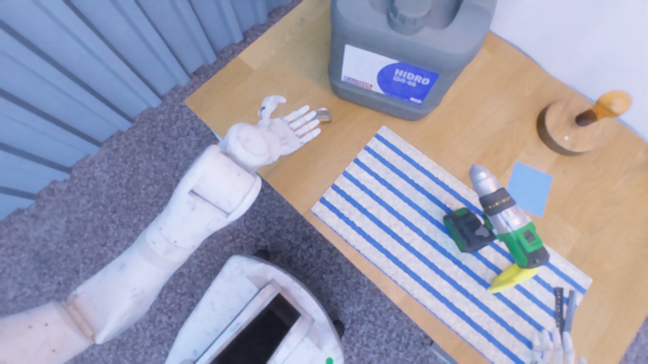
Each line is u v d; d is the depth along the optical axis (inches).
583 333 27.47
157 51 54.61
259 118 32.61
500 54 35.05
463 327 27.35
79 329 17.65
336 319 50.82
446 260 28.85
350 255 29.01
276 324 35.33
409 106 29.38
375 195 30.41
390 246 29.13
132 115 62.30
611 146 32.23
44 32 41.21
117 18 46.81
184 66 63.19
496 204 21.47
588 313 27.91
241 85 33.62
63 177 59.12
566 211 30.36
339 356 38.65
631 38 27.14
